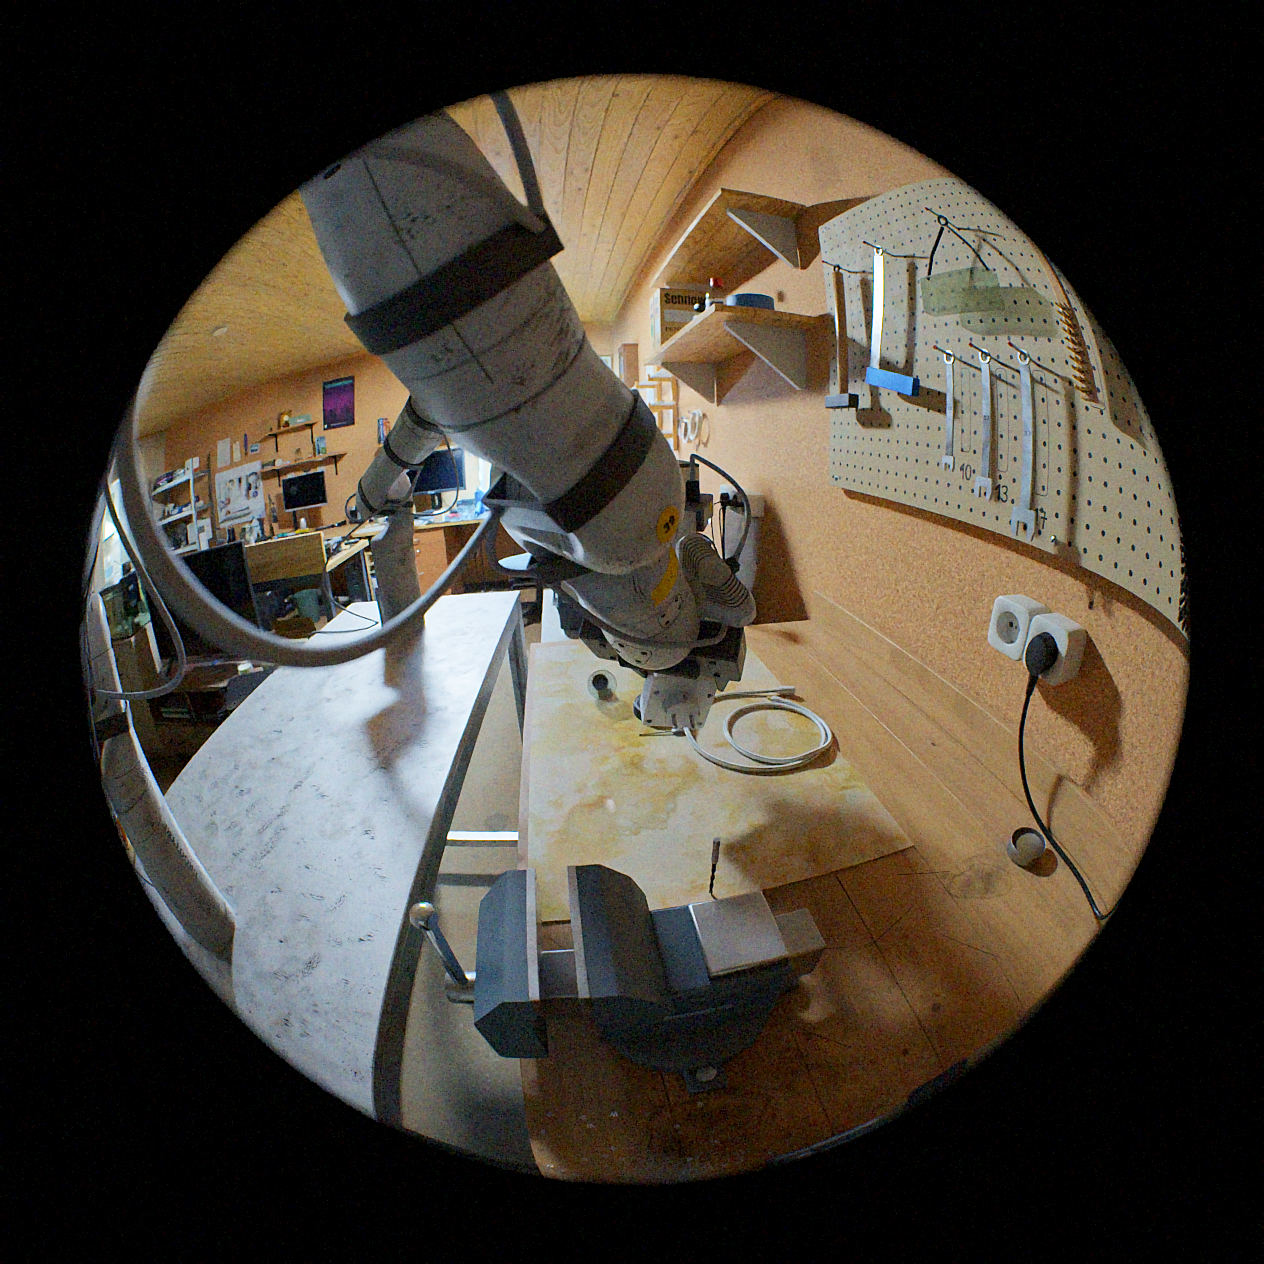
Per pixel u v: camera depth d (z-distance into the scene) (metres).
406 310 0.111
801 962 0.279
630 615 0.312
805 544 1.096
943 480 0.587
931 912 0.355
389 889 0.378
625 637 0.330
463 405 0.151
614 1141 0.182
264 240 0.889
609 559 0.226
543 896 0.417
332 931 0.318
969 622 0.598
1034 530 0.405
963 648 0.615
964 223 0.340
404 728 0.638
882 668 0.798
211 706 1.781
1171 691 0.219
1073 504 0.361
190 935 0.222
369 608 1.131
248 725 0.616
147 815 0.201
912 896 0.379
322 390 3.711
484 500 0.228
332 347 3.232
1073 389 0.308
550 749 0.644
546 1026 0.289
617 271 2.561
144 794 0.206
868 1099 0.182
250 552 1.882
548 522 0.205
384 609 0.953
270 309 1.802
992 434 0.471
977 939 0.306
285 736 0.599
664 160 1.159
